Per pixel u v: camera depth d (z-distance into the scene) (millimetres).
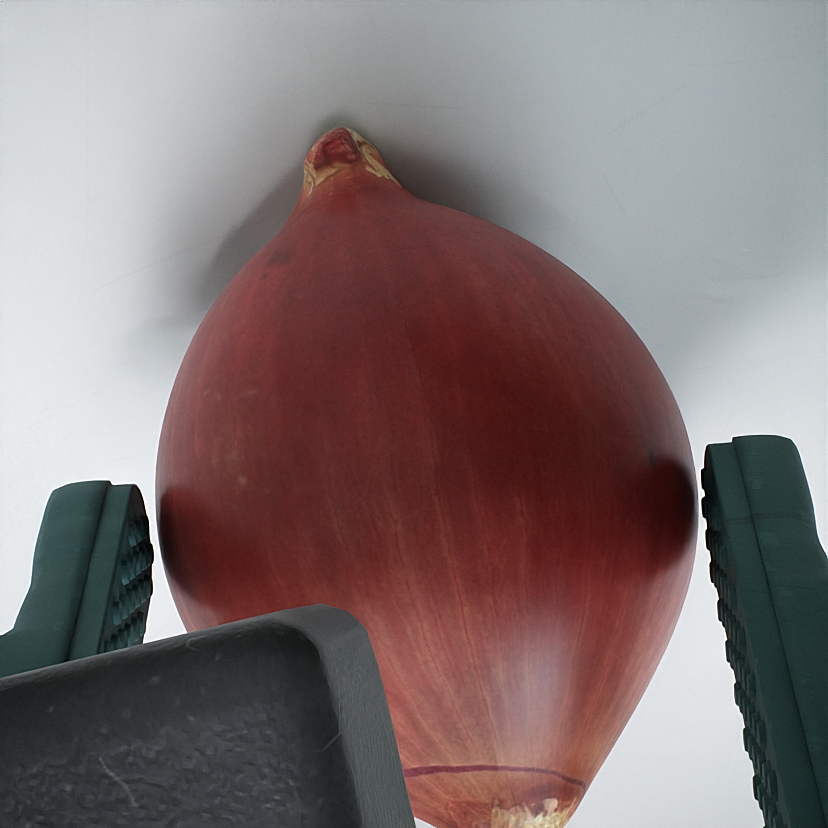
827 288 326
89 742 103
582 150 316
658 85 311
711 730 364
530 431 269
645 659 285
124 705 103
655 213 321
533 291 281
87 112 315
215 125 316
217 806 102
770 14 306
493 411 268
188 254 325
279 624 104
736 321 329
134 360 334
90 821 103
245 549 273
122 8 308
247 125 316
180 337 332
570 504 269
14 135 317
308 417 270
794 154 316
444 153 317
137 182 320
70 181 320
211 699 103
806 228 321
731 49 309
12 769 103
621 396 279
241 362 279
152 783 103
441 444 265
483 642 268
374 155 311
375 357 270
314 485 268
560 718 276
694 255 324
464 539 264
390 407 267
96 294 329
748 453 280
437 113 314
